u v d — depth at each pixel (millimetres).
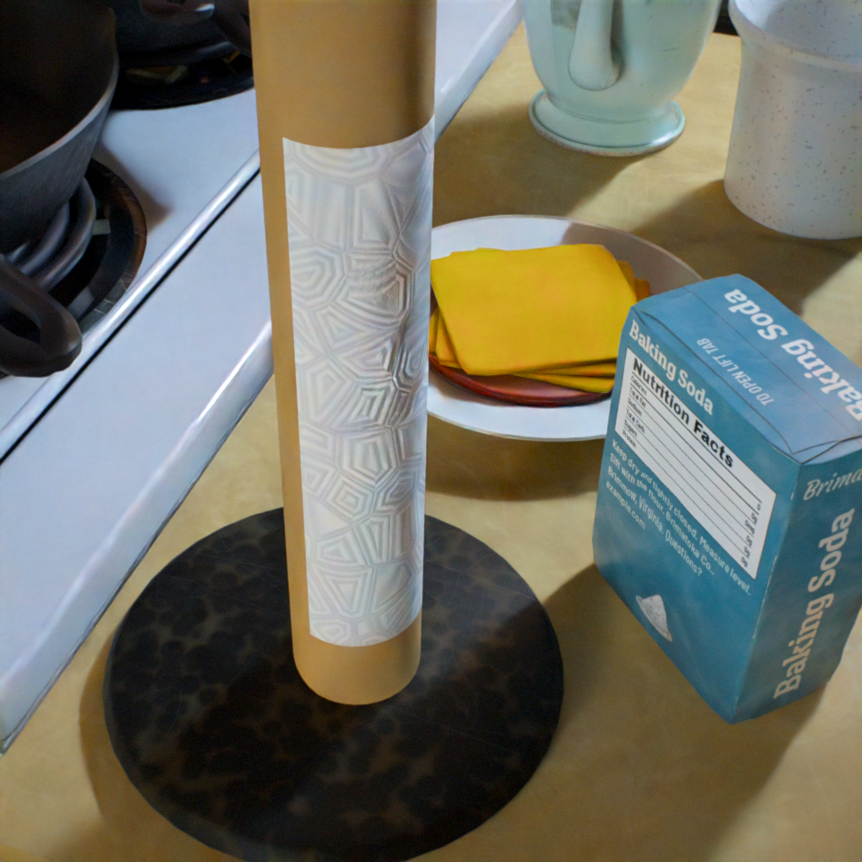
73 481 500
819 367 396
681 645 447
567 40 681
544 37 692
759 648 411
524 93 782
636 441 436
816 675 441
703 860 401
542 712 429
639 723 439
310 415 351
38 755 424
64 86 668
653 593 454
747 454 381
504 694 433
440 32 809
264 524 491
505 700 431
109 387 543
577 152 730
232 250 621
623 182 706
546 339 558
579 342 557
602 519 474
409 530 387
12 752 425
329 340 332
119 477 502
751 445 378
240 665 438
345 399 344
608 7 643
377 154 300
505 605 463
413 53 291
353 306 325
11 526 481
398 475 368
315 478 365
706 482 404
